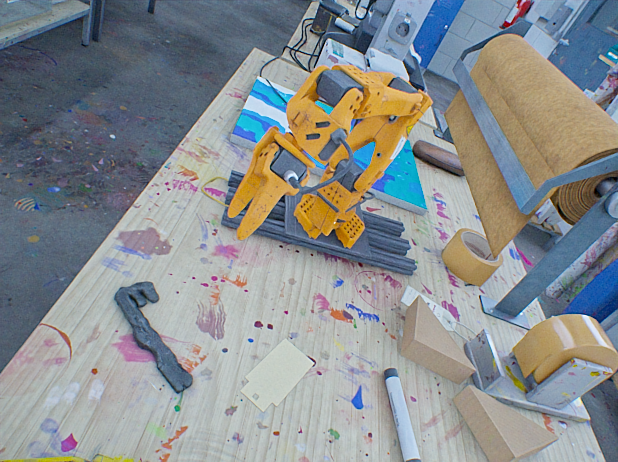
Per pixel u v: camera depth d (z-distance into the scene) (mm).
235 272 575
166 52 3057
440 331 594
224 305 529
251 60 1141
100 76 2490
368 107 433
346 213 633
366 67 1162
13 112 1979
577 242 649
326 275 642
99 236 1661
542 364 563
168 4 3761
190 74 2955
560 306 2641
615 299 2198
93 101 2286
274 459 419
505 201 759
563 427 605
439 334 589
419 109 539
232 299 540
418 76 1747
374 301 642
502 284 818
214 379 454
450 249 784
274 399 464
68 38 2662
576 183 632
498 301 771
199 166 714
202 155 740
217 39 3616
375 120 559
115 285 490
